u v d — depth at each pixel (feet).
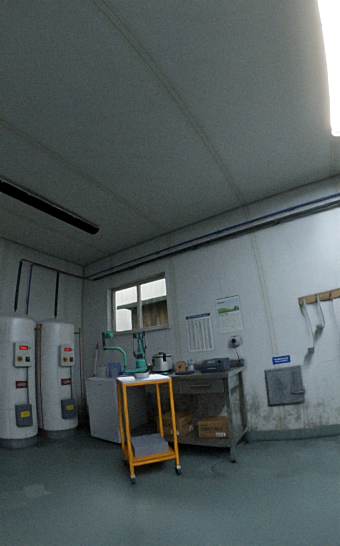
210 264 10.075
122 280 12.545
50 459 6.011
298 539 2.167
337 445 5.106
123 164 7.122
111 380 8.722
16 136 5.269
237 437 6.417
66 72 3.972
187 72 4.411
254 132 6.215
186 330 9.854
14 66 3.448
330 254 7.586
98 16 2.940
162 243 11.750
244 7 2.920
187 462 6.152
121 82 4.493
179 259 10.972
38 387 8.764
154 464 6.137
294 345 7.503
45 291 11.801
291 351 7.500
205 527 2.997
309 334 7.332
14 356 7.492
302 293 7.820
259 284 8.754
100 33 3.294
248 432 7.234
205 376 6.879
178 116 5.614
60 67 3.818
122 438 6.368
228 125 5.973
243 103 5.266
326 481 3.596
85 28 3.122
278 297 8.249
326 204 7.766
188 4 2.904
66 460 6.111
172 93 4.934
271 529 2.604
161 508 3.759
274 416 7.119
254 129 6.107
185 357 9.542
